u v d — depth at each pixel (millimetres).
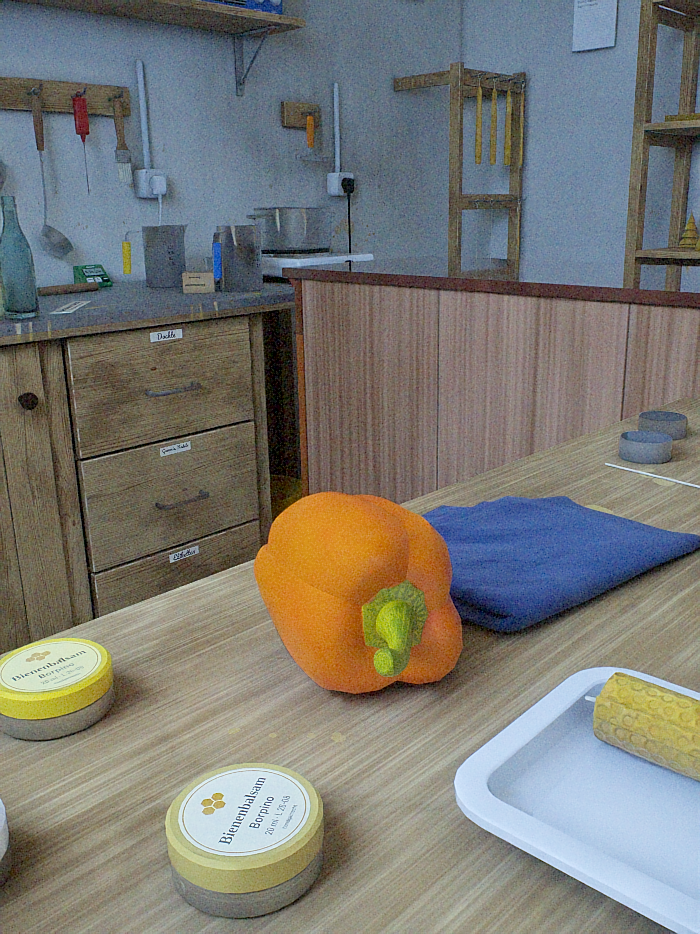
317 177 2689
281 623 339
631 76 2655
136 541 1768
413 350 1574
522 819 245
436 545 335
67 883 247
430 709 331
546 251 3001
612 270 1556
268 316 2632
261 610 414
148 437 1741
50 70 2031
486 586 408
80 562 1704
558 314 1343
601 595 424
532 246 3035
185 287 1935
